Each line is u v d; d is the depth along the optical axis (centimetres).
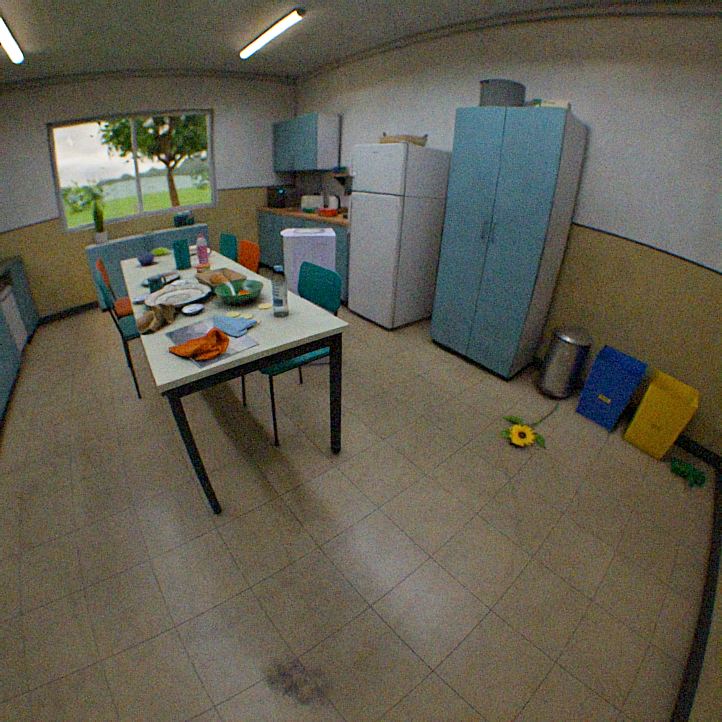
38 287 281.6
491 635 95.7
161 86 267.9
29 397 190.0
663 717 56.0
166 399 203.7
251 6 160.1
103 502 130.9
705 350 150.7
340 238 309.6
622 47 117.9
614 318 197.0
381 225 261.8
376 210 260.0
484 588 112.3
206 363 104.4
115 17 131.2
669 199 141.2
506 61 178.2
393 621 102.0
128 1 118.0
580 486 155.1
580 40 133.9
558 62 152.6
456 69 209.9
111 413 186.5
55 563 98.6
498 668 84.8
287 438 182.1
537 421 202.1
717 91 91.5
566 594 106.1
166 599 99.4
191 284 165.2
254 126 364.2
